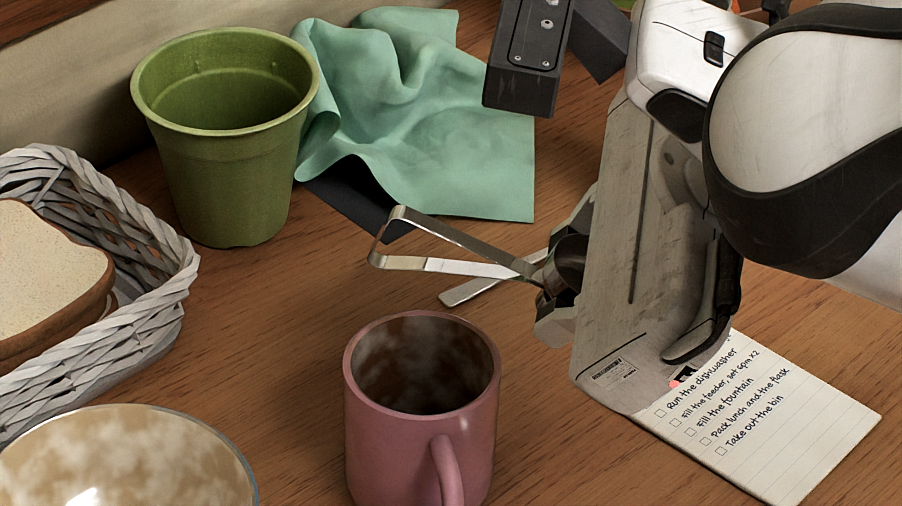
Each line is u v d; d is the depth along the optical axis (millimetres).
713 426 961
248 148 999
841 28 573
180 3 1110
